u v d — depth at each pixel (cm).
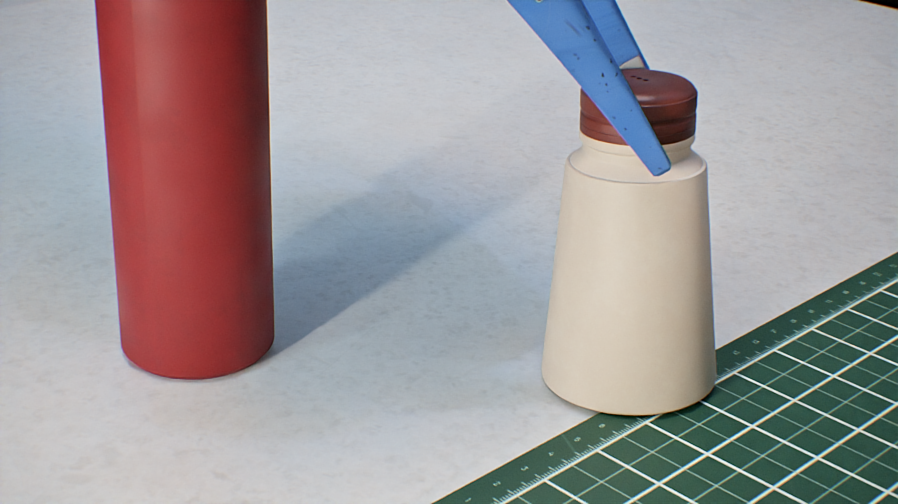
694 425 46.8
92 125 71.1
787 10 96.7
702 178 45.6
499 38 87.9
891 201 66.0
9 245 58.0
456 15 92.3
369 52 84.2
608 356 46.4
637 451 45.2
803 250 60.6
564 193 46.7
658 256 45.3
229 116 44.9
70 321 52.2
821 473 44.5
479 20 91.5
